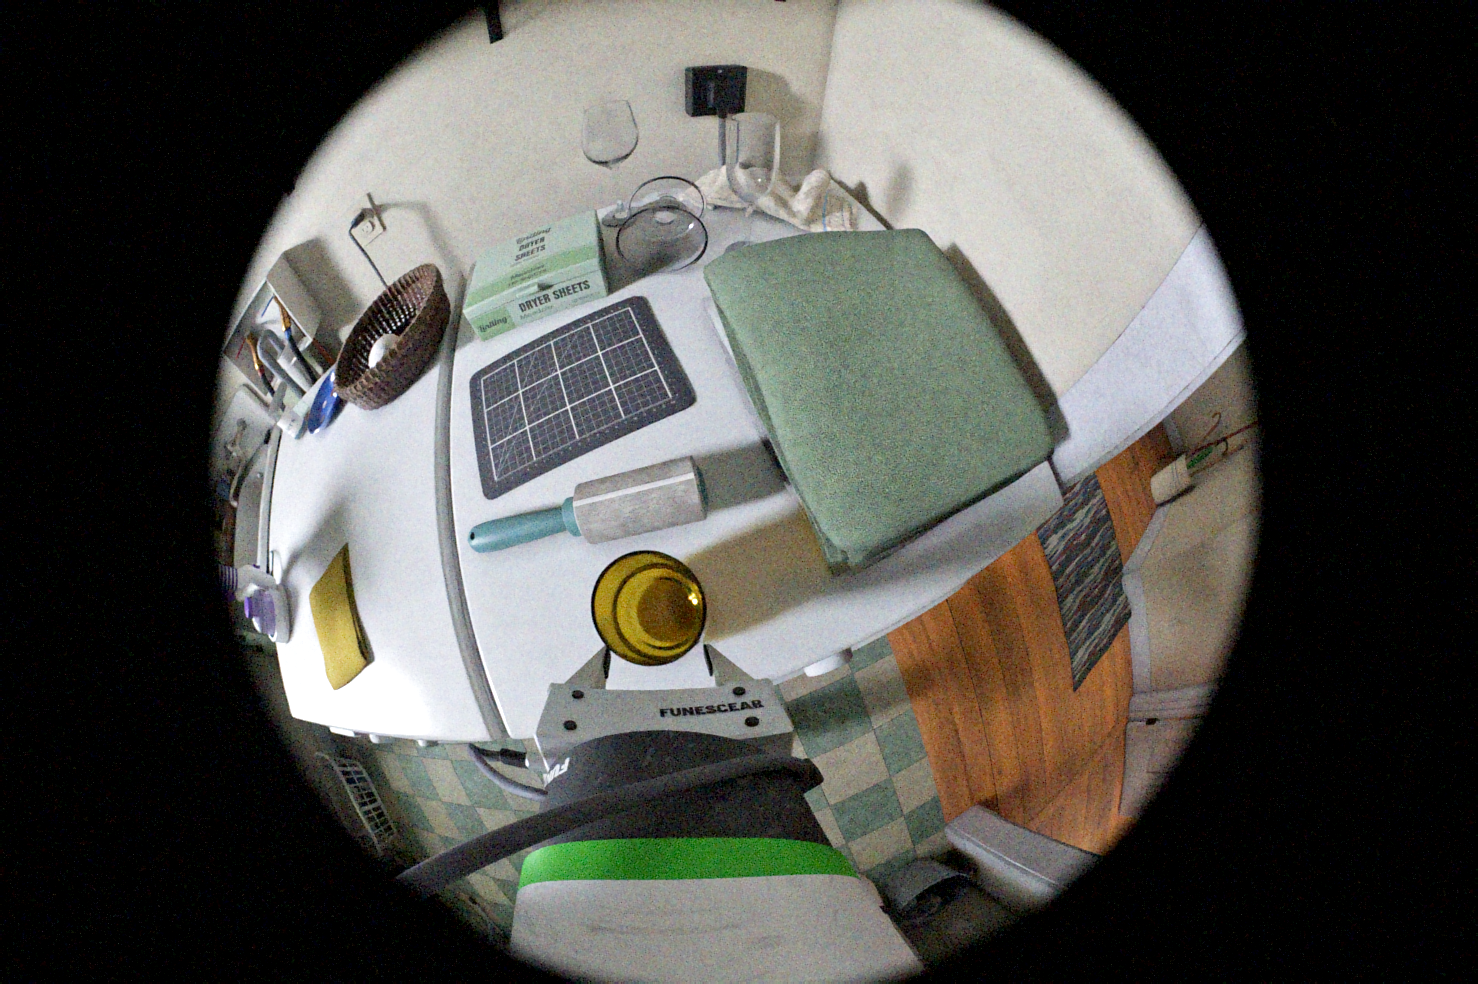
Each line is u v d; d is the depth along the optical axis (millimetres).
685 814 68
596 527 306
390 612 296
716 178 541
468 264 594
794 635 322
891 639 1164
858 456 289
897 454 291
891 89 348
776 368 319
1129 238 160
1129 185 114
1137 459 1487
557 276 391
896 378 317
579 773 85
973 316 344
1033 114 170
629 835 58
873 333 333
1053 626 1153
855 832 882
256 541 394
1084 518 1326
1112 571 1221
